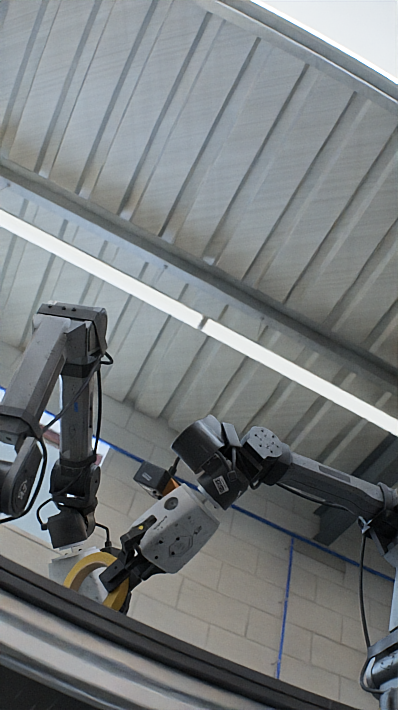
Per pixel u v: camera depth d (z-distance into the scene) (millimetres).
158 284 3204
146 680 484
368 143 2570
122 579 752
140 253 2991
